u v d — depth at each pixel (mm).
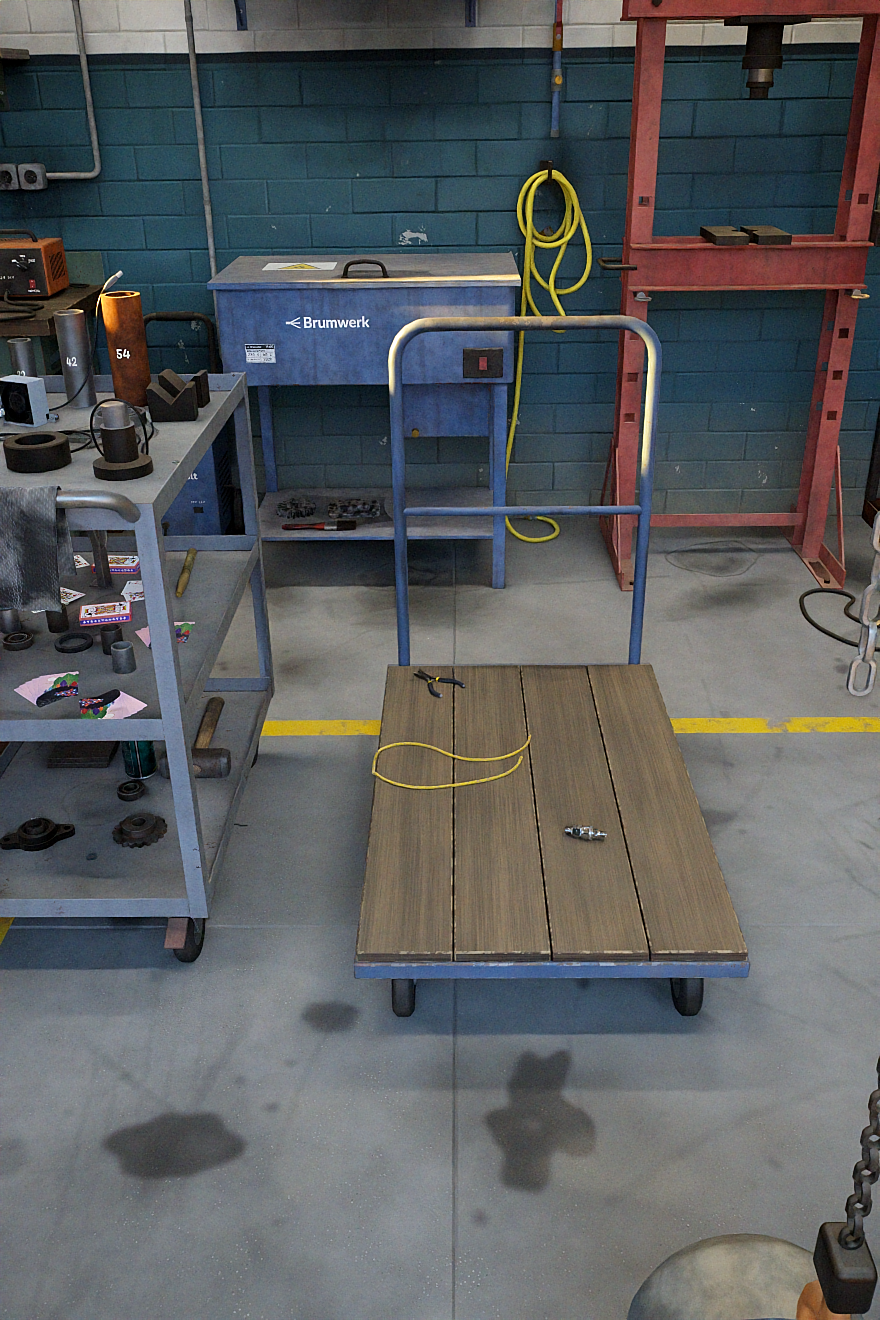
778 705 2778
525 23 3289
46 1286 1459
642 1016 1864
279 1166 1616
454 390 3319
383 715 2359
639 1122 1675
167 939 1888
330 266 3235
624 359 3328
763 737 2644
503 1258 1485
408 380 3130
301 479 3922
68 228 3557
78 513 1554
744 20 2897
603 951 1714
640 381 3357
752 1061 1776
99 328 3697
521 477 3911
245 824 2362
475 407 3342
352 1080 1753
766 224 3532
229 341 3087
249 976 1960
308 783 2496
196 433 1980
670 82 3356
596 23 3289
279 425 3835
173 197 3513
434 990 1924
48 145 3450
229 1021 1867
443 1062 1783
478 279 2995
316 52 3330
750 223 3531
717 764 2543
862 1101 1704
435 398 3331
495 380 3128
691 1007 1807
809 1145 1636
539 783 2123
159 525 1579
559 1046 1809
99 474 1754
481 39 3310
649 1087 1733
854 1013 1864
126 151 3455
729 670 2944
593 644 3090
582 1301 1431
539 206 3514
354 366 3114
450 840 1968
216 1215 1547
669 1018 1860
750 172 3466
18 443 1823
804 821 2345
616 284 3617
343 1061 1787
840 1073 1753
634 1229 1520
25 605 1527
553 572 3543
